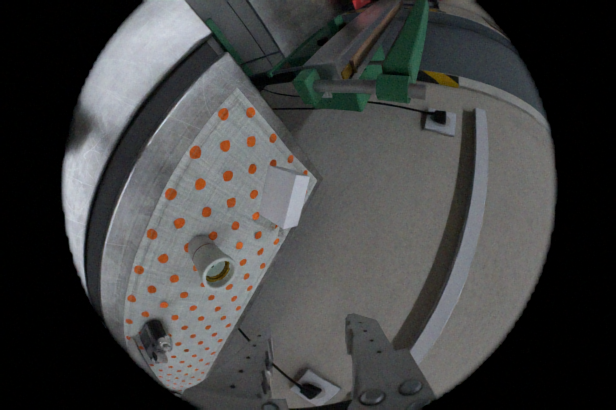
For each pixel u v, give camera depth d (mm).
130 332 97
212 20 585
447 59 594
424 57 659
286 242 325
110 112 78
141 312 121
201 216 179
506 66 408
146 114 118
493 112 320
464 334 173
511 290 154
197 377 197
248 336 339
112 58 55
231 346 337
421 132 403
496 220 238
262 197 243
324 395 204
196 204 171
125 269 110
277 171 227
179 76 130
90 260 78
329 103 404
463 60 550
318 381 229
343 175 444
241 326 358
